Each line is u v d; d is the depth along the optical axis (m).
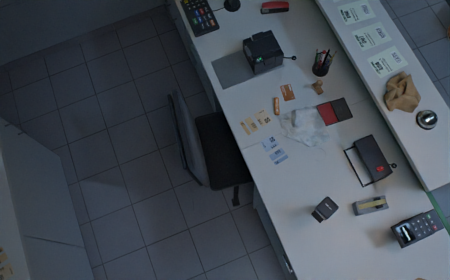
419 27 3.032
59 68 3.018
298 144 1.816
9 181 1.822
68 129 2.854
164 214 2.639
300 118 1.839
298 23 2.020
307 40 1.987
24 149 2.175
